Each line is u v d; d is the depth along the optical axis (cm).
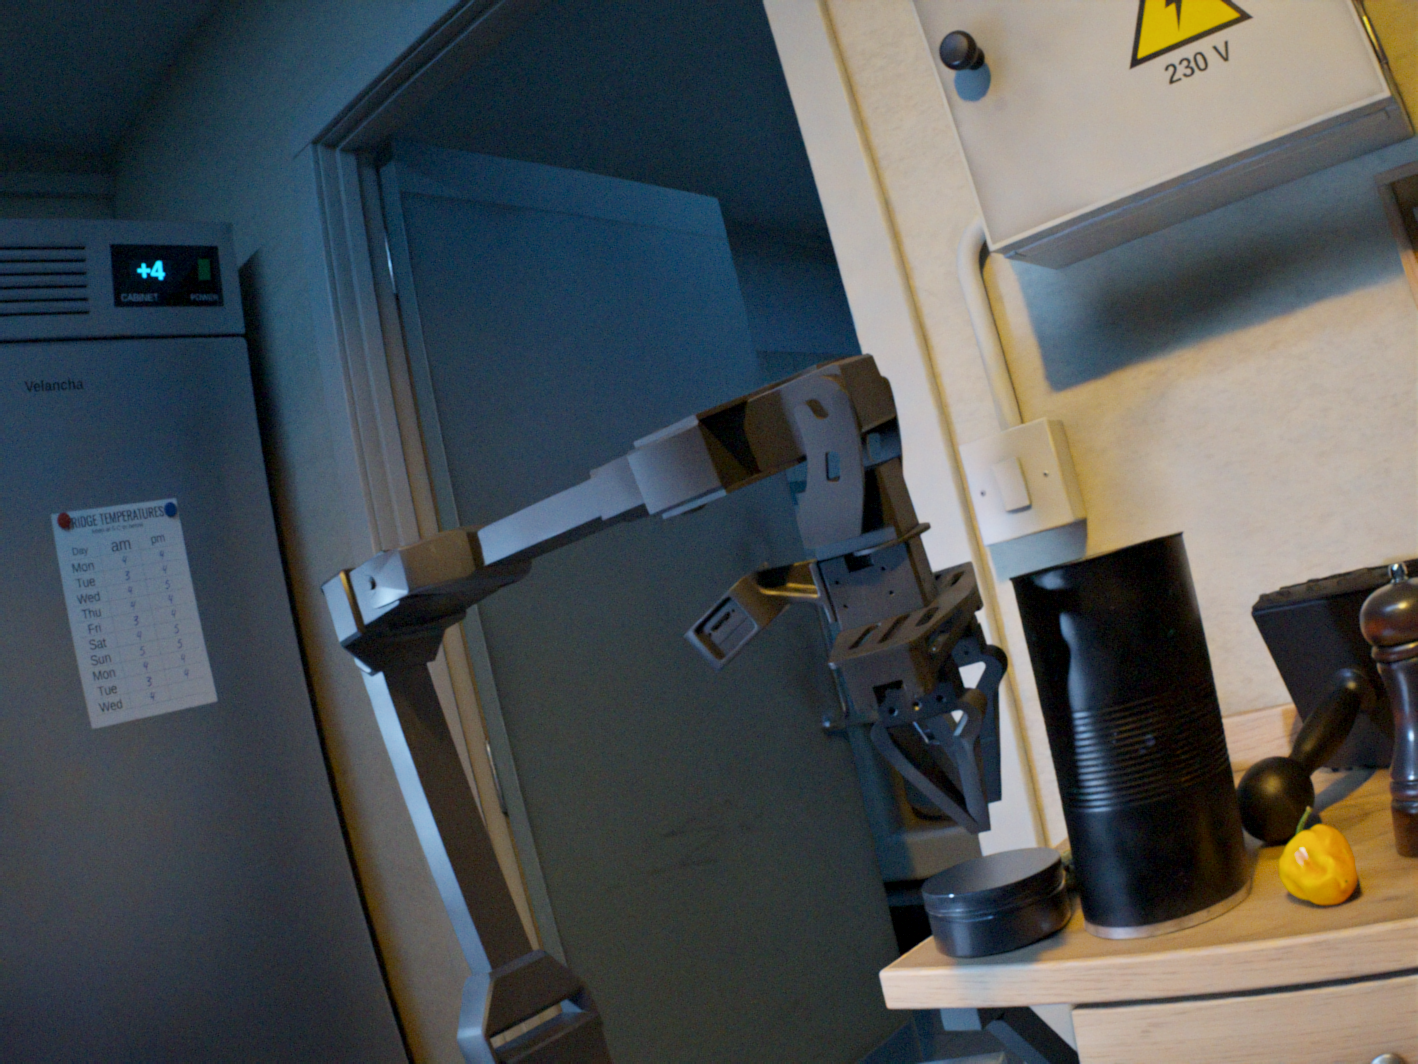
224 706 157.7
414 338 172.0
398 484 166.0
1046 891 62.7
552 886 165.6
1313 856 52.1
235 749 157.4
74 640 141.7
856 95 107.2
